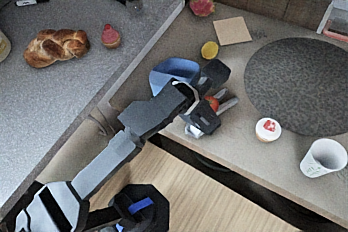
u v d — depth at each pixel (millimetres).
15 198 678
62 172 880
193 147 777
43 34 847
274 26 950
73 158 901
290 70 844
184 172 893
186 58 915
